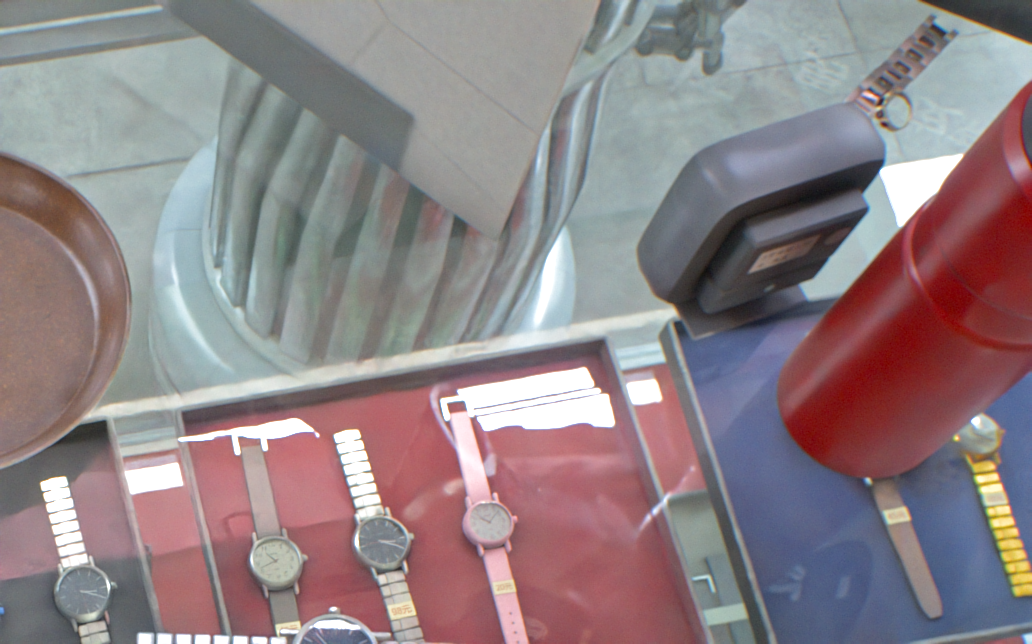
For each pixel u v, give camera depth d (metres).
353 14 0.662
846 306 0.628
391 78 0.677
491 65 0.626
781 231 0.641
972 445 0.691
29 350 0.693
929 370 0.595
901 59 0.759
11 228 0.714
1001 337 0.564
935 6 0.772
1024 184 0.509
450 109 0.665
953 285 0.559
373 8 0.650
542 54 0.602
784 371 0.690
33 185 0.706
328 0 0.666
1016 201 0.513
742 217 0.644
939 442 0.650
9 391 0.686
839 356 0.634
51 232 0.712
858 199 0.647
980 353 0.574
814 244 0.659
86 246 0.703
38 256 0.709
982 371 0.584
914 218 0.584
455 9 0.616
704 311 0.691
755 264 0.655
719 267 0.668
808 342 0.666
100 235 0.694
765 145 0.634
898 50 0.760
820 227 0.644
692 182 0.642
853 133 0.638
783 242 0.644
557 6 0.577
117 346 0.676
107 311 0.693
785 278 0.684
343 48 0.684
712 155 0.635
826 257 0.678
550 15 0.583
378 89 0.689
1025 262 0.525
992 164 0.521
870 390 0.625
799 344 0.685
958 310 0.564
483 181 0.687
